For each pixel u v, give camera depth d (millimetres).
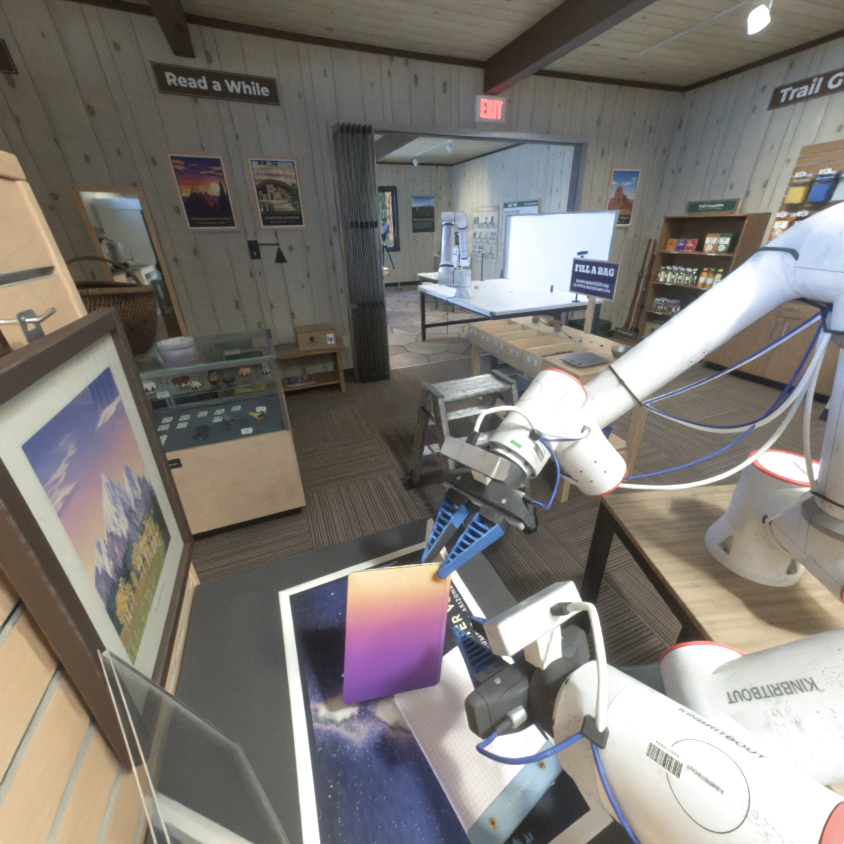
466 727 483
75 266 2939
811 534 569
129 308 1624
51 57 2520
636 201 4638
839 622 649
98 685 336
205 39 2736
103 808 371
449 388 1878
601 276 2338
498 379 1974
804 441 526
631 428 2303
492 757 271
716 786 204
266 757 470
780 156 3668
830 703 268
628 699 259
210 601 664
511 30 2912
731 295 539
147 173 2885
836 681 270
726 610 666
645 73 3856
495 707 310
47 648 335
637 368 590
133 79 2681
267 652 583
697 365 4314
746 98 3832
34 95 2553
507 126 3740
